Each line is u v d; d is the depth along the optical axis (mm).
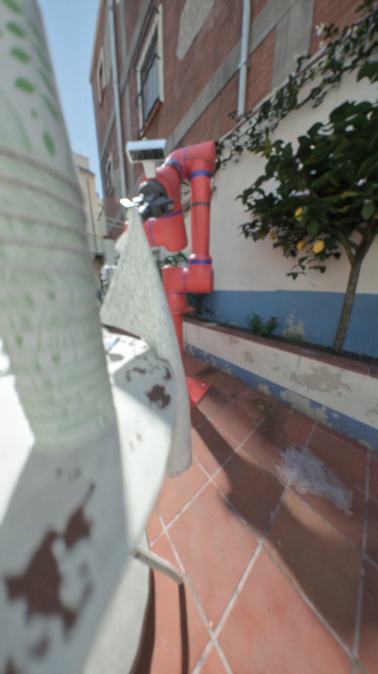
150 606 390
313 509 583
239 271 1853
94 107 5218
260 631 356
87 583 72
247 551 485
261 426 961
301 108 1153
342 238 954
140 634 332
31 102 83
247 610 385
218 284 2144
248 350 1329
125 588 382
